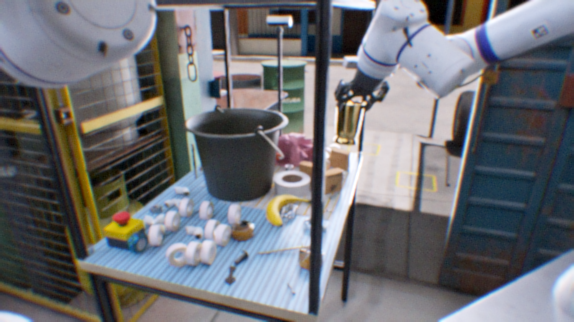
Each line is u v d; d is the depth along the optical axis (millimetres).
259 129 998
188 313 1710
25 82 370
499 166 1548
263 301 741
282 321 754
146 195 1972
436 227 2379
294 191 1139
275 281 797
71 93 1338
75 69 306
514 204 1579
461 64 680
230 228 932
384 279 1921
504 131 1491
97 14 270
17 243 1631
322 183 592
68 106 1174
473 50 758
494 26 729
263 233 970
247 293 763
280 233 970
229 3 527
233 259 869
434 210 2582
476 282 1754
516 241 1625
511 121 1468
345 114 1003
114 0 280
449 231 1710
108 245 914
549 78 1368
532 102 1408
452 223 1688
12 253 1603
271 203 1051
